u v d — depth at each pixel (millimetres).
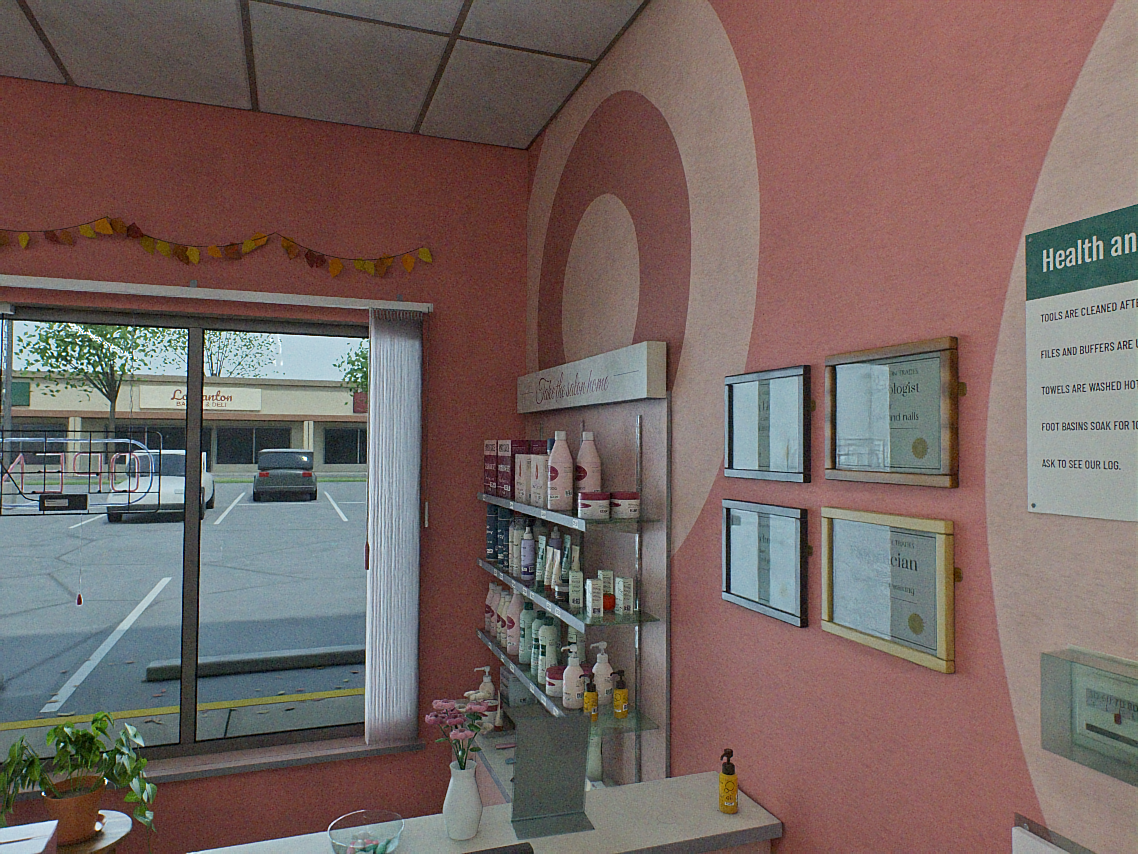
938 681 1192
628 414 2263
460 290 3223
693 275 1942
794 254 1552
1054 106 1026
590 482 2300
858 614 1350
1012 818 1067
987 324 1119
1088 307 975
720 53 1836
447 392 3194
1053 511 1015
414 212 3166
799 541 1493
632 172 2302
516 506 2552
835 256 1435
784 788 1555
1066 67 1011
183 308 2866
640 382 2051
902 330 1274
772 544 1593
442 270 3199
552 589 2329
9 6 2250
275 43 2444
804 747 1497
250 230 2951
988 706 1107
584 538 2582
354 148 3090
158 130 2852
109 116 2799
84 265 2761
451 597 3178
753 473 1644
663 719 2022
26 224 2704
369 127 3107
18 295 2691
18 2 2238
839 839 1399
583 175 2692
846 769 1384
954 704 1163
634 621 2158
